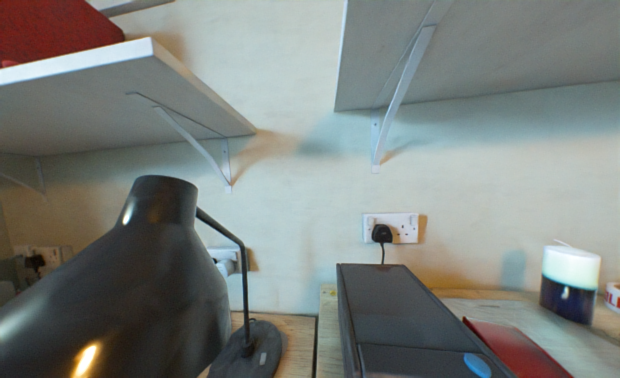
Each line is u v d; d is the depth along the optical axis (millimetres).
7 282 486
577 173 347
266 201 455
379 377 126
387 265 293
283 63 413
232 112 322
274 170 443
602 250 354
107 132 378
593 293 271
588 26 202
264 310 490
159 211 117
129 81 213
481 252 389
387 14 176
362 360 138
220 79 440
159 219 116
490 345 156
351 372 133
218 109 296
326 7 386
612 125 331
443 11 173
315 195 434
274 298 481
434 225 398
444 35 205
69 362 60
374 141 397
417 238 375
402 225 377
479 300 317
